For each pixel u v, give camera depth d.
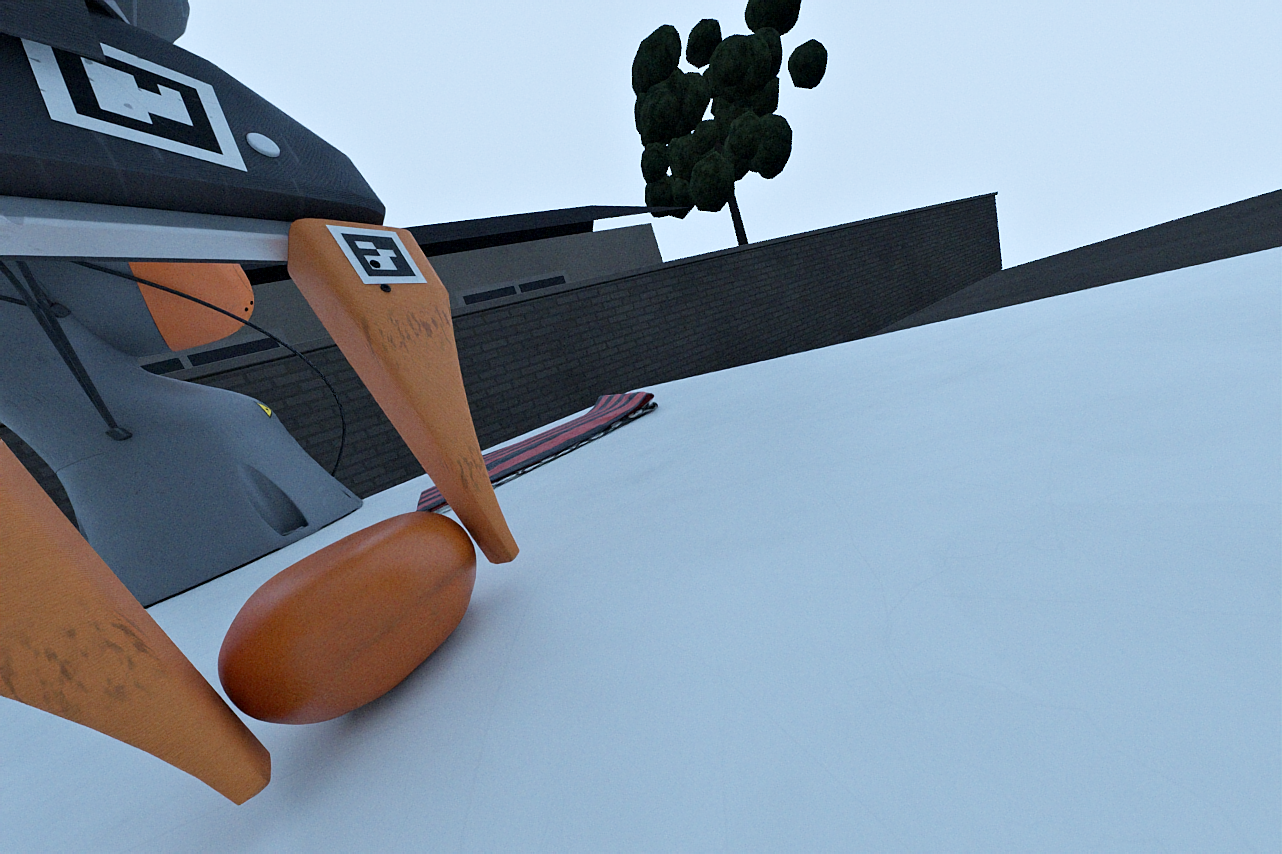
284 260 0.089
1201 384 0.080
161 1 0.088
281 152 0.081
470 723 0.061
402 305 0.093
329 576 0.067
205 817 0.061
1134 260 3.766
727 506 0.105
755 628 0.060
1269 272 0.129
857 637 0.052
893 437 0.110
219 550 0.326
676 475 0.148
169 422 0.330
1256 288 0.120
